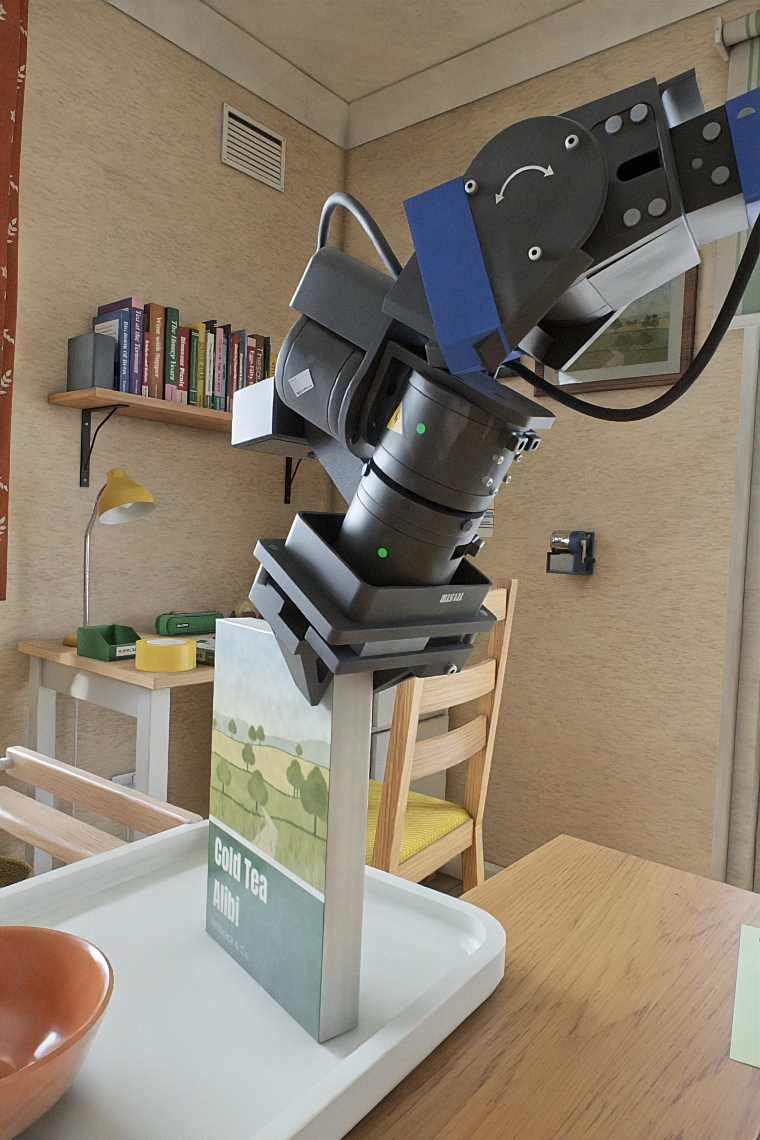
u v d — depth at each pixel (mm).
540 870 618
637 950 502
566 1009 435
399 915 506
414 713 1278
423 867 1412
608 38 1966
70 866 519
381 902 518
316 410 340
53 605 1868
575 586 2039
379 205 2470
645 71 1913
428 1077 376
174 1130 319
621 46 1952
